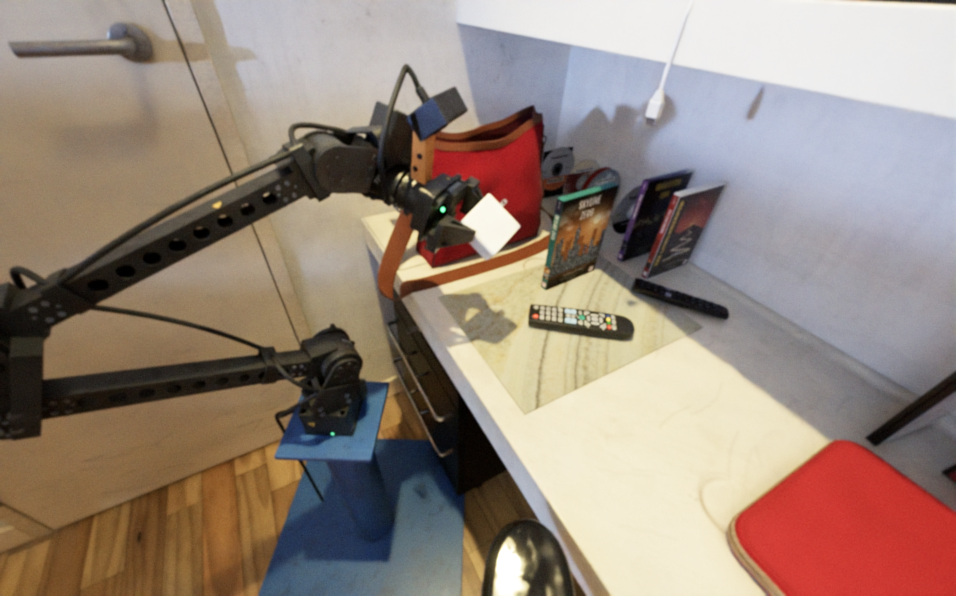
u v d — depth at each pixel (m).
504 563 0.375
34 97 0.579
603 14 0.499
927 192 0.517
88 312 0.785
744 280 0.764
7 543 1.012
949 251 0.515
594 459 0.492
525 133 0.750
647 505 0.450
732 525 0.417
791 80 0.351
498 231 0.514
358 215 0.960
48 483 0.969
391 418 1.369
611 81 0.897
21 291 0.376
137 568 1.006
